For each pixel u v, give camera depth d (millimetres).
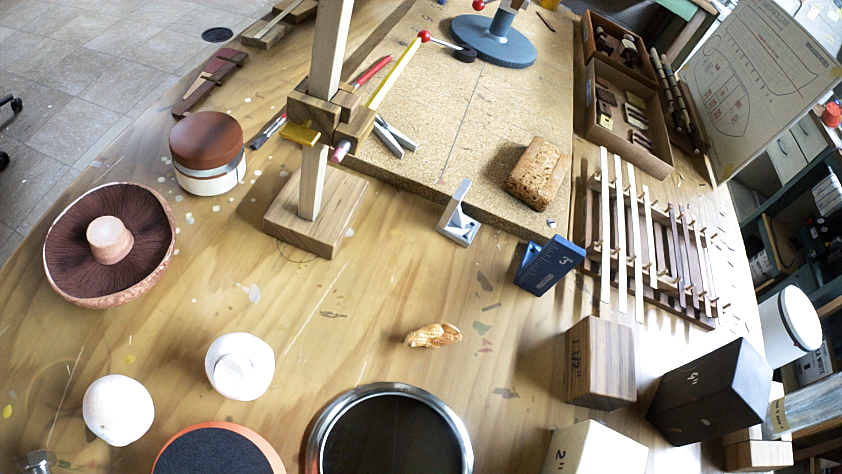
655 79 677
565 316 374
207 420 253
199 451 216
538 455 297
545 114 517
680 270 414
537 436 305
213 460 216
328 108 226
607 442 262
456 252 381
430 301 347
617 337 329
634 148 525
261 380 248
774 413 308
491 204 400
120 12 1698
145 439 233
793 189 1535
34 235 278
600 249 397
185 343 276
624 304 365
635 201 456
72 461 208
